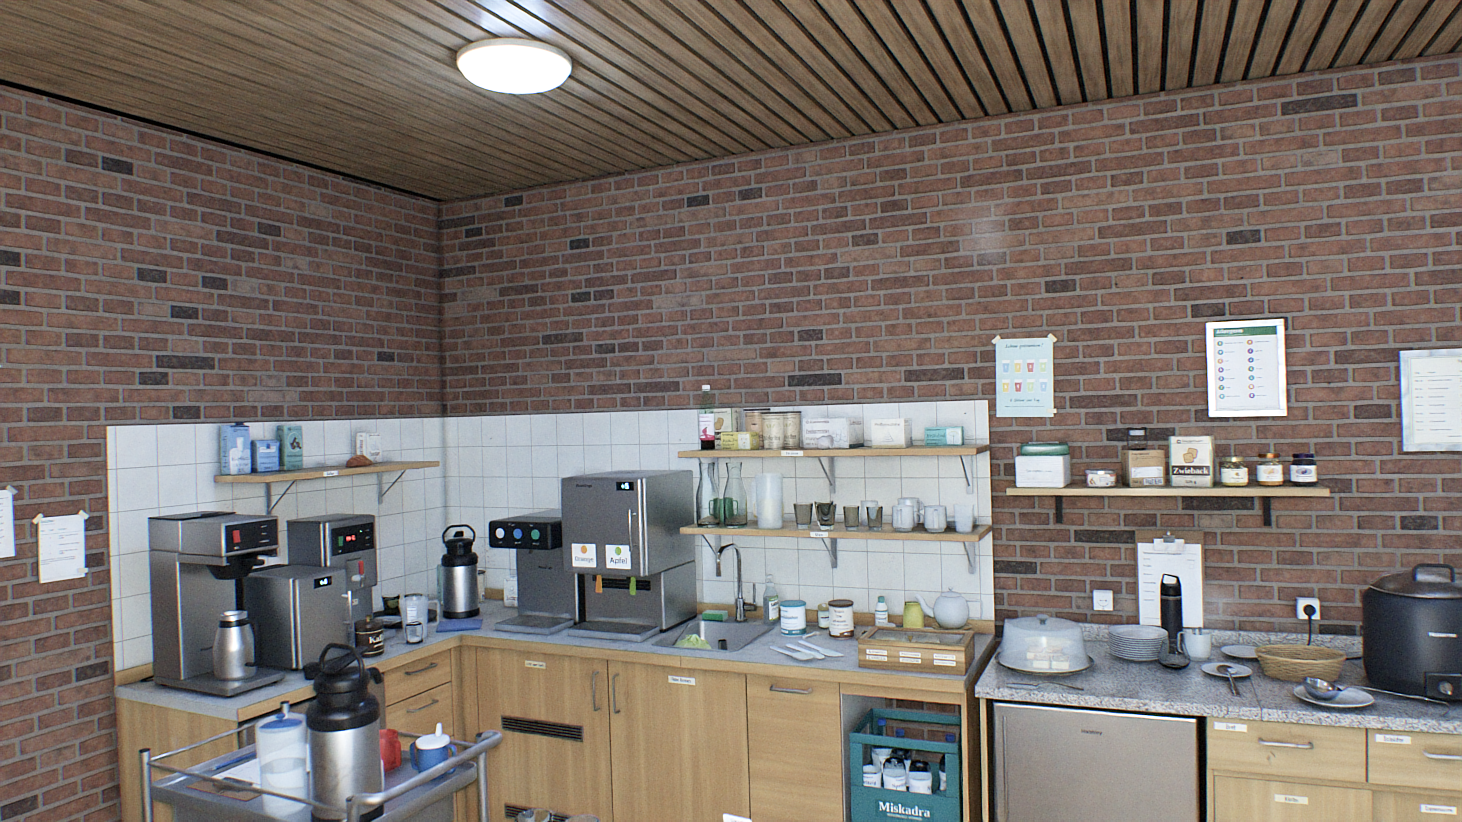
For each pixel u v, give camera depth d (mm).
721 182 3960
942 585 3563
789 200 3830
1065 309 3386
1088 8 2539
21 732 2759
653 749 3387
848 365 3725
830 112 3408
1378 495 2974
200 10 2353
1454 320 2881
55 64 2650
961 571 3533
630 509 3536
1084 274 3359
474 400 4513
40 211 2873
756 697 3216
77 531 2949
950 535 3259
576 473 4255
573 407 4274
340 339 4007
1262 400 3109
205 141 3427
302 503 3785
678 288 4044
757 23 2596
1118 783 2691
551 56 2713
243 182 3576
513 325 4411
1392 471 2954
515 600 4222
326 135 3459
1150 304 3266
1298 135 3069
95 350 3031
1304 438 3065
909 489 3617
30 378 2834
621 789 3444
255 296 3620
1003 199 3478
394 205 4329
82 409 2982
